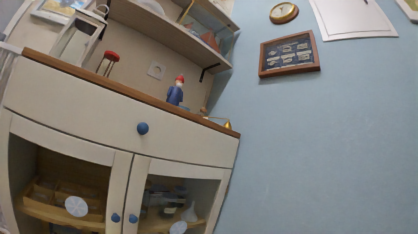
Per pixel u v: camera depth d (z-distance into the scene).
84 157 0.236
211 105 0.796
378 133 0.181
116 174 0.283
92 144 0.249
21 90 0.123
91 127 0.247
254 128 0.540
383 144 0.161
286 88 0.471
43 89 0.165
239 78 0.685
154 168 0.345
